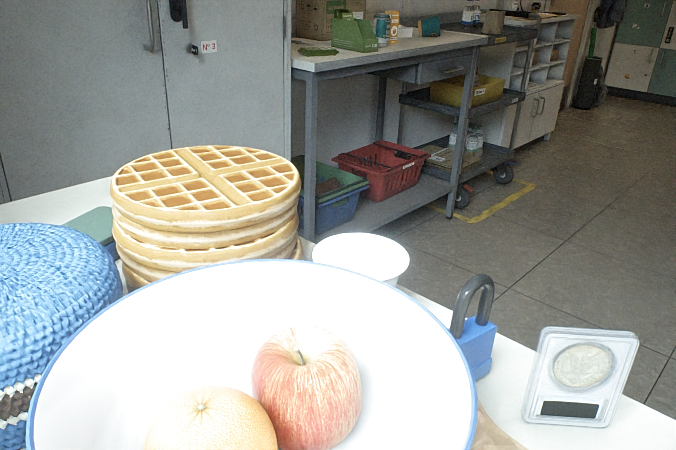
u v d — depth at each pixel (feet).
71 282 1.233
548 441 1.258
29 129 3.973
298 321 1.416
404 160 8.932
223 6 4.833
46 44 3.872
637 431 1.295
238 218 1.477
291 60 5.724
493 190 10.436
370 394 1.278
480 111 8.941
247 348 1.392
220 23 4.867
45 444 0.904
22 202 2.302
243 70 5.223
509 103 9.660
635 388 5.672
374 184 8.014
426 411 1.139
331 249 1.698
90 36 4.077
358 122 9.400
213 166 1.766
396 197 8.375
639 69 17.574
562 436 1.273
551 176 11.247
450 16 10.298
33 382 1.136
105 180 2.552
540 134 12.815
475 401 0.989
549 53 11.946
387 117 9.982
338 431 1.133
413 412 1.179
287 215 1.650
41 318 1.140
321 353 1.153
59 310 1.171
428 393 1.157
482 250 8.252
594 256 8.219
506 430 1.282
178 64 4.692
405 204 8.150
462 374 1.072
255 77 5.358
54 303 1.174
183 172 1.712
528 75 11.466
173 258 1.487
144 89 4.535
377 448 1.162
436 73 7.427
